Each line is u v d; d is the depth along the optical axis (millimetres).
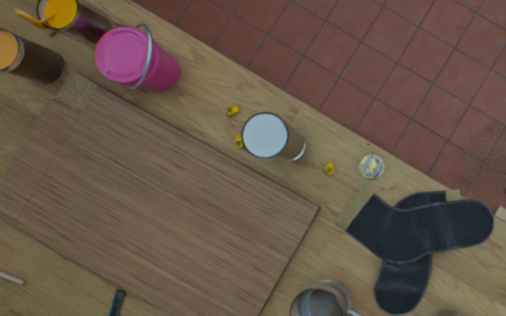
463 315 846
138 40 766
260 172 859
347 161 859
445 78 1753
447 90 1751
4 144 864
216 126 863
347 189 857
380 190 857
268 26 1765
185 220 838
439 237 823
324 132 862
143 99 866
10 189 842
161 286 834
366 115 1749
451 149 1742
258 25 1765
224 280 833
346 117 1749
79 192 841
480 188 1735
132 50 766
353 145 860
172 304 832
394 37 1761
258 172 855
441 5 1765
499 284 848
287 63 1759
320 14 1766
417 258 840
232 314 831
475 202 849
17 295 852
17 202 841
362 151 860
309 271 851
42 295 852
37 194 842
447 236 831
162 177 842
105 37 766
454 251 851
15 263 855
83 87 858
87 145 845
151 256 836
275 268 834
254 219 838
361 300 848
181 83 867
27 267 854
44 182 842
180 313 831
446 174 1738
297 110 864
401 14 1764
